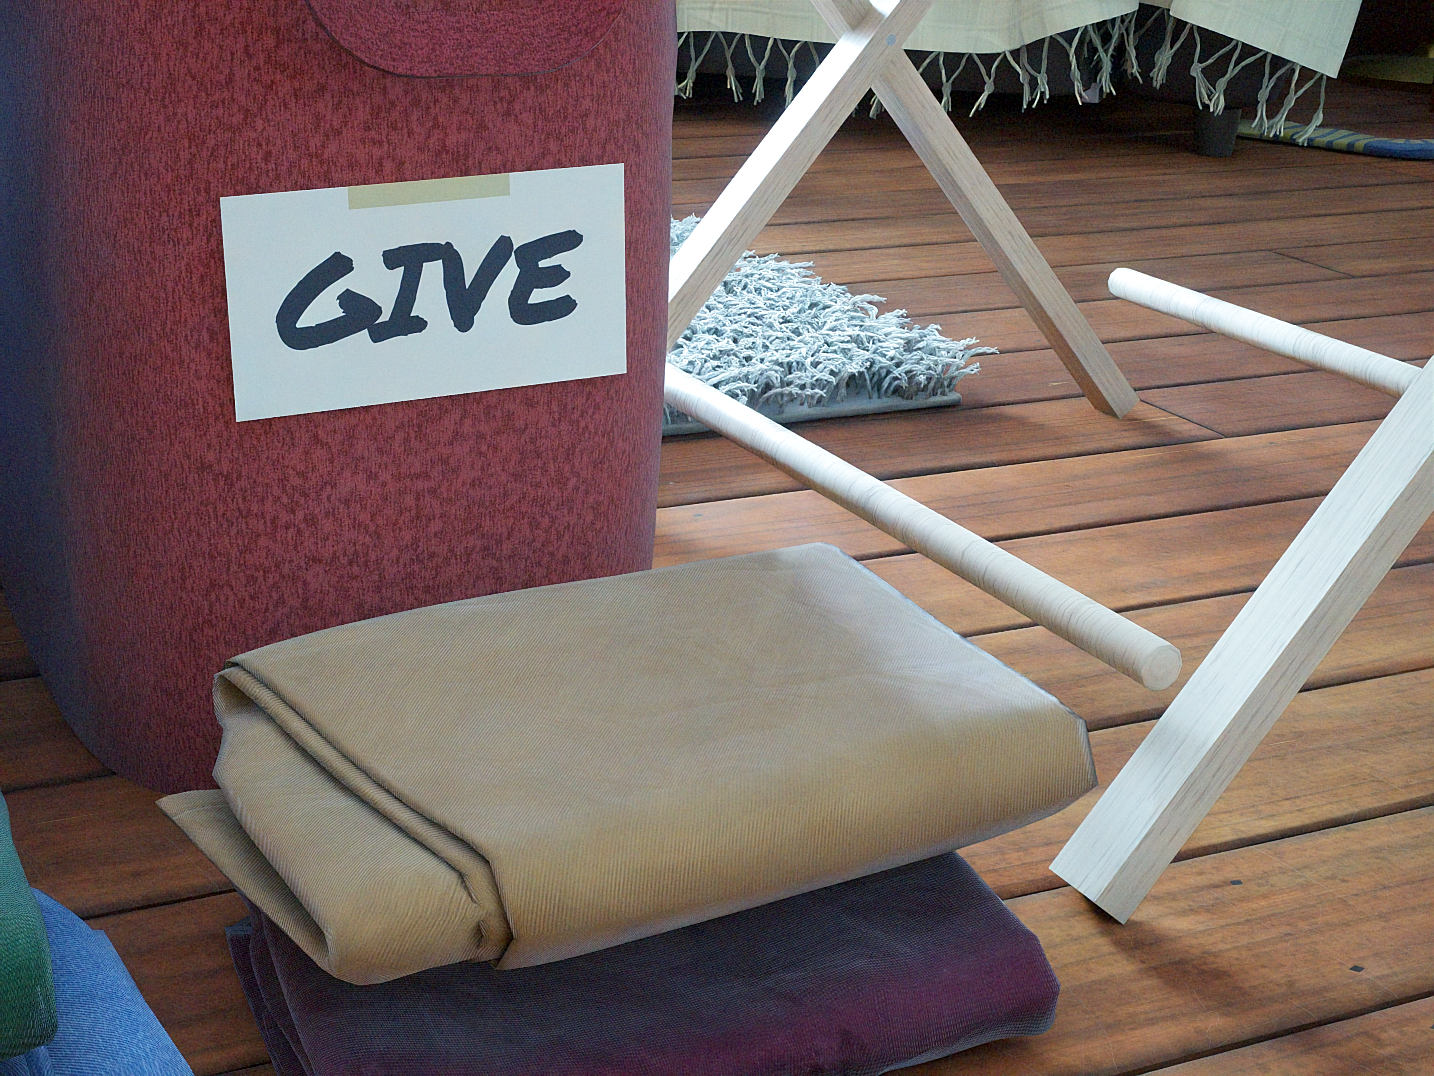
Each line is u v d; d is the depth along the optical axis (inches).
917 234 77.26
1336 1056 28.44
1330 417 56.86
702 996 27.03
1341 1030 29.05
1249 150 96.93
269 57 30.53
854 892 28.89
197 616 33.03
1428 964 30.70
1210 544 47.22
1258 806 35.28
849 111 48.90
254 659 28.65
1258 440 54.68
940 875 29.05
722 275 48.73
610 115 32.98
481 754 26.47
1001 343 62.97
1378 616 43.39
